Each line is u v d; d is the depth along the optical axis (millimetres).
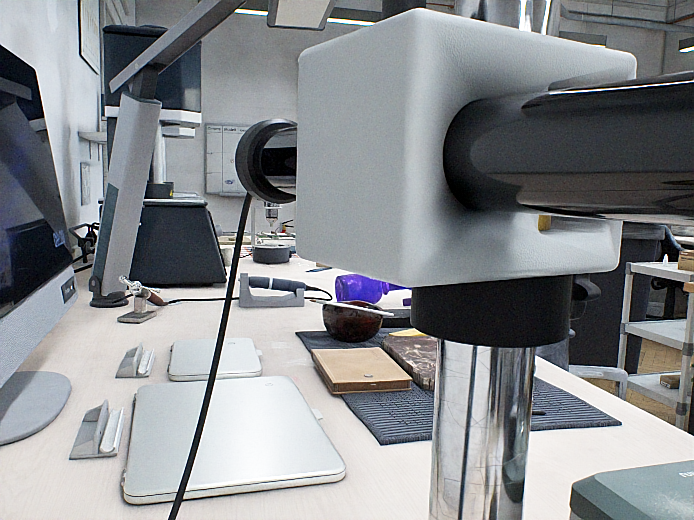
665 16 6370
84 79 2497
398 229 169
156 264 1533
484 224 180
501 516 227
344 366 870
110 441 640
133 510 522
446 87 166
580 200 137
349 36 188
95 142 2796
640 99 121
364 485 577
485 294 206
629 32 6355
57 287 843
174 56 1160
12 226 671
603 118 127
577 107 134
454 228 174
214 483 546
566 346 1194
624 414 778
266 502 542
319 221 209
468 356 221
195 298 1437
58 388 787
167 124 1731
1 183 656
